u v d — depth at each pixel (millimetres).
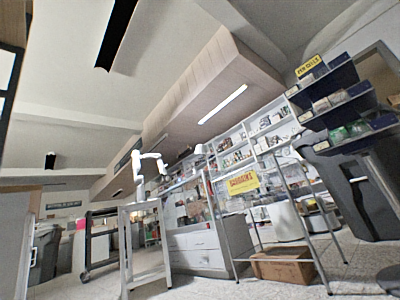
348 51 2601
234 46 2232
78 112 3344
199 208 3641
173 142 4137
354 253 1342
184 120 3337
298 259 1042
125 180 6116
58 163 5135
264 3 2303
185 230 1857
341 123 1052
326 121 1110
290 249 1312
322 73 1150
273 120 3157
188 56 2784
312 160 1829
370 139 952
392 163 1387
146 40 2393
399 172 1361
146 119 4066
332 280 1047
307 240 1007
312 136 1781
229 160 3915
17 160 4463
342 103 972
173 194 4029
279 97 3072
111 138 4533
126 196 8729
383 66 4366
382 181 951
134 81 2995
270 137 3382
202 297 1246
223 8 2034
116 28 2136
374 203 1475
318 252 1546
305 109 1430
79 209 7771
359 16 2541
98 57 2393
